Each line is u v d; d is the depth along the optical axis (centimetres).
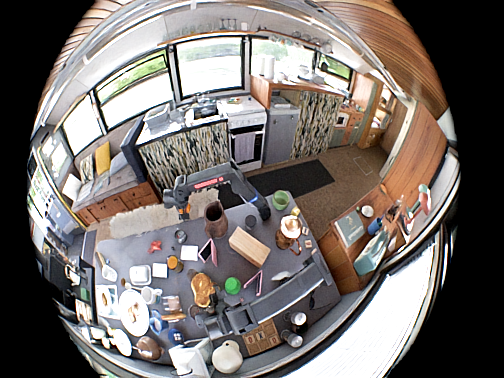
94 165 138.7
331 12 28.1
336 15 28.5
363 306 29.6
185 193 55.1
